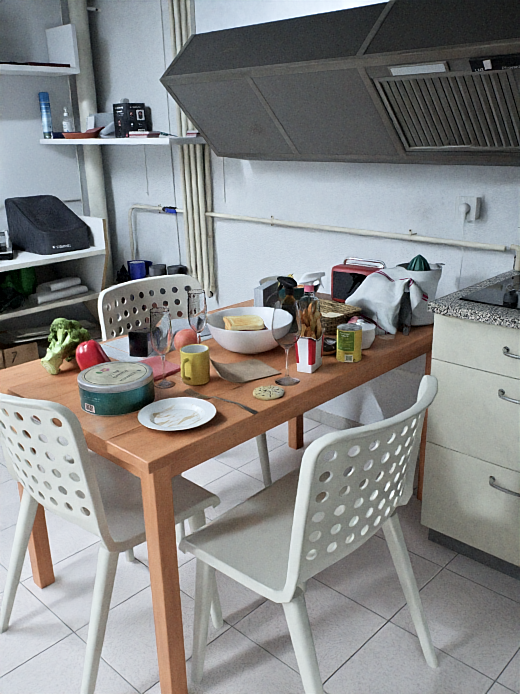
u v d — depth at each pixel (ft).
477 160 7.086
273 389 5.625
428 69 6.280
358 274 7.670
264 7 8.077
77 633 6.308
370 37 6.743
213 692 5.613
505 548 6.650
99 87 12.536
